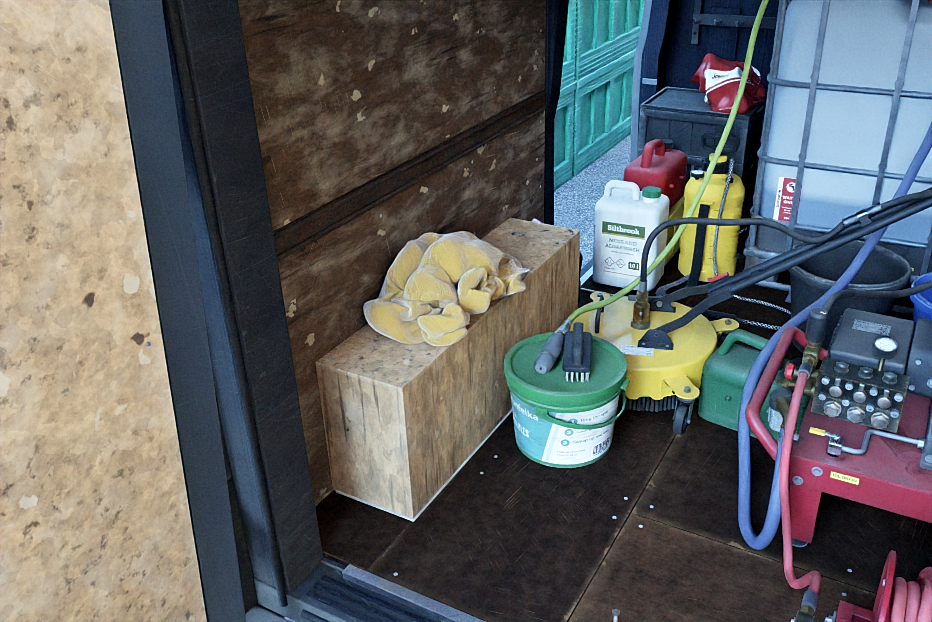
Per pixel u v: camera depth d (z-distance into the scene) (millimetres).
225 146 1308
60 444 1095
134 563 1247
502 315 2051
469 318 1866
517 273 1993
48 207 1022
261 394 1506
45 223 1022
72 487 1123
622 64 5802
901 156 2440
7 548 1051
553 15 2403
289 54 1540
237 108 1314
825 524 1814
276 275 1475
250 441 1525
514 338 2143
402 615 1655
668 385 2144
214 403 1356
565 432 1945
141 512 1242
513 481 1970
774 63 2505
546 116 2548
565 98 5097
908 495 1577
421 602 1657
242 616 1517
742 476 1961
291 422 1599
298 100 1586
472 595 1670
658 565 1725
